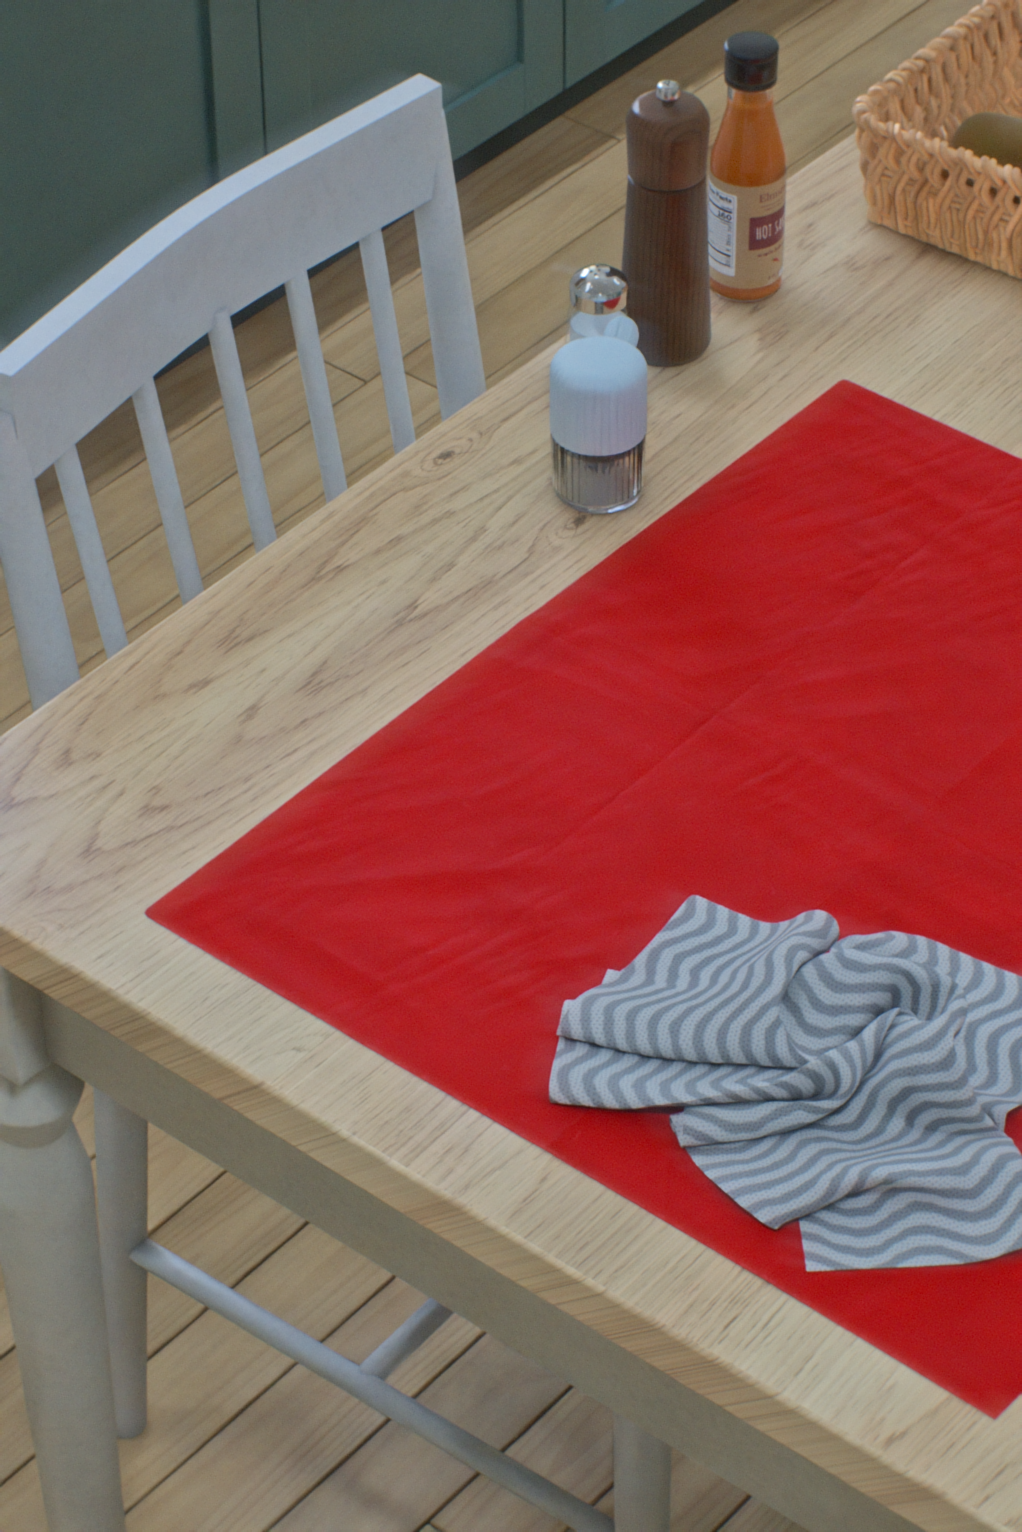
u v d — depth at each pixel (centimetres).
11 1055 210.2
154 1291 280.5
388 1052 192.7
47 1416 233.0
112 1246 255.7
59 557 343.0
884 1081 186.5
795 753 208.7
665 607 218.0
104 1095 245.2
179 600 338.3
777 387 233.3
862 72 401.2
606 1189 186.0
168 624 217.4
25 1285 225.0
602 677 213.5
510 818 205.2
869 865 202.2
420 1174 186.8
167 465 228.8
